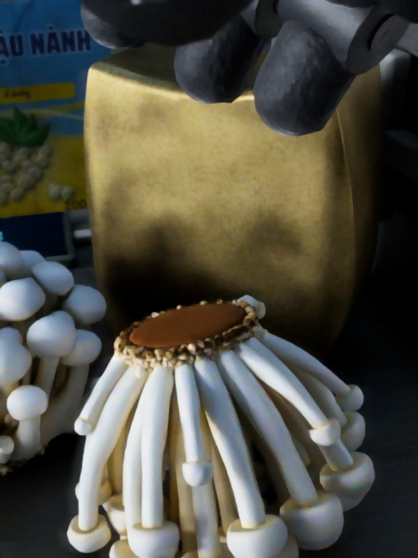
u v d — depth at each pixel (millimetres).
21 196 1450
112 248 323
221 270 302
